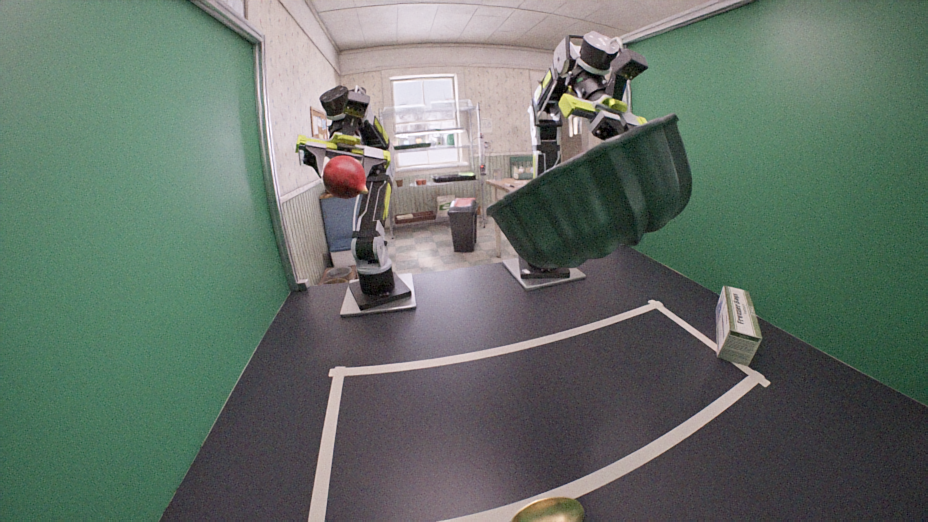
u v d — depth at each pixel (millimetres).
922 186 179
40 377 119
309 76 1996
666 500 204
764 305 443
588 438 313
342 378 461
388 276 718
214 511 201
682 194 218
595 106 370
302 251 1730
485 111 3817
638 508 206
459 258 2873
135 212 249
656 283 686
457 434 350
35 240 131
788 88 335
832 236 302
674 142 209
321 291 789
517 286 764
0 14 91
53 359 132
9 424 91
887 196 219
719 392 319
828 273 311
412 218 3634
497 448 322
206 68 385
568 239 241
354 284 771
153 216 281
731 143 492
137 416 199
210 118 418
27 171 125
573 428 335
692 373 373
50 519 93
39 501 92
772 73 356
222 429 315
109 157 208
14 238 115
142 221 260
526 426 353
